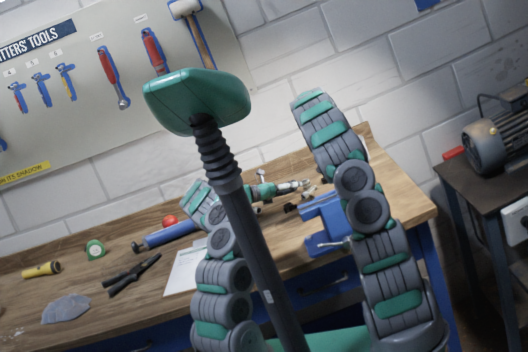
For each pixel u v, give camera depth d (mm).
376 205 1236
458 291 2372
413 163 2347
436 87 2320
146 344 1768
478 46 2297
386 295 1166
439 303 1699
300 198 2117
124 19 2368
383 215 1222
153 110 1147
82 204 2445
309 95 1549
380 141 2349
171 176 2412
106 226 2425
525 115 1898
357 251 1212
